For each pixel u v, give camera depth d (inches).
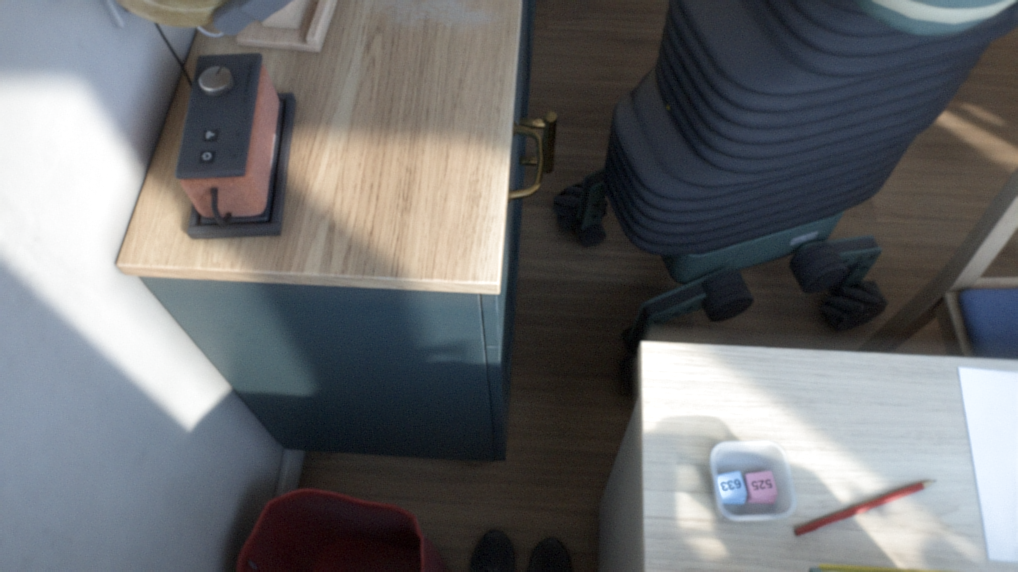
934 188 74.75
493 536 58.56
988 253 46.59
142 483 38.25
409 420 51.01
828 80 41.07
